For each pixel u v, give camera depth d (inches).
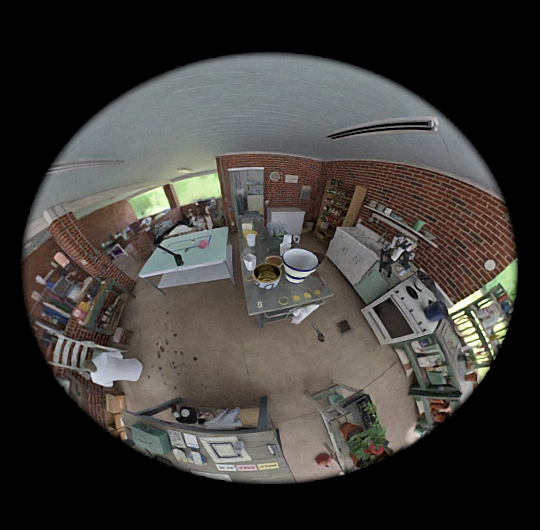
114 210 94.80
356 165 52.83
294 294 35.15
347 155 48.88
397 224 46.05
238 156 69.35
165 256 60.62
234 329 56.12
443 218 18.12
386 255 48.82
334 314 61.92
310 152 61.73
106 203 67.57
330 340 50.30
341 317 60.00
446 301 18.92
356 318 58.30
